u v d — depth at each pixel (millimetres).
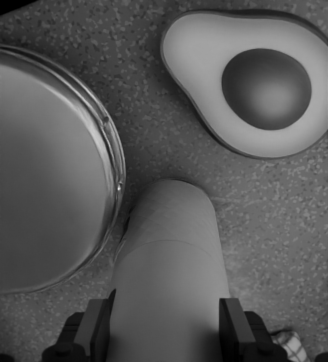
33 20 301
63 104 245
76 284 364
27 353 388
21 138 252
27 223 269
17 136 252
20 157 256
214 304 199
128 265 228
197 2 294
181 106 316
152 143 325
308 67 259
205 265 226
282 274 356
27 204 265
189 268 215
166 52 258
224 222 343
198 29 254
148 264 218
